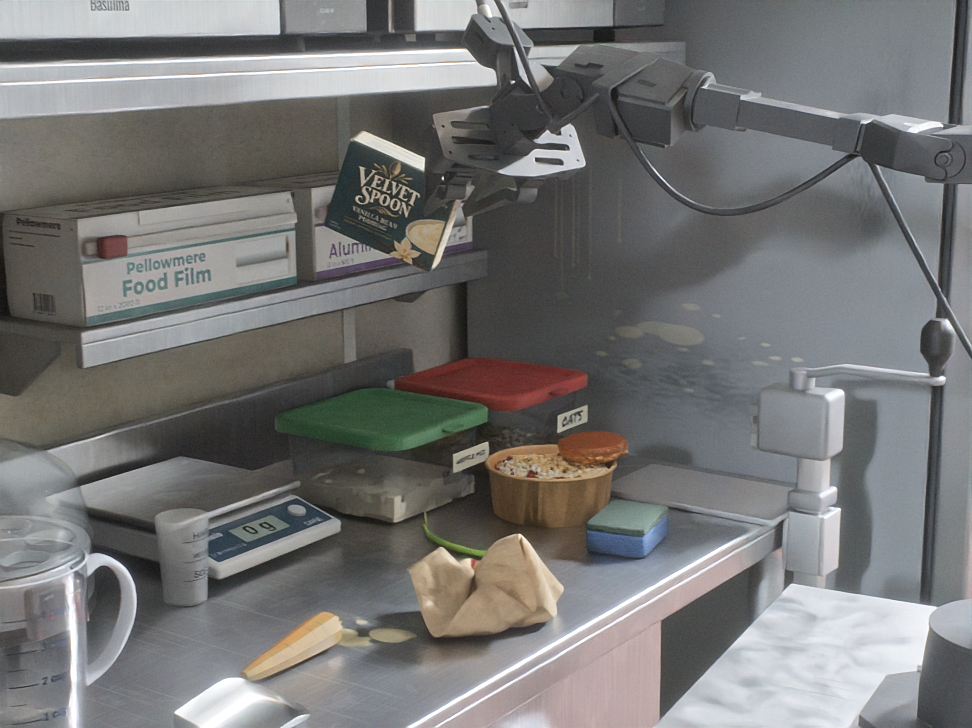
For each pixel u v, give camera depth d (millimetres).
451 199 1357
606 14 1779
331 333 2131
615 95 1238
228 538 1639
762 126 1187
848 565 2034
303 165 2044
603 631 1509
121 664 1404
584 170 2154
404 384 1988
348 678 1368
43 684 1207
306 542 1686
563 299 2213
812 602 1472
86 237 1590
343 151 2101
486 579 1461
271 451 2025
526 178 1382
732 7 1984
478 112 1343
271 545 1645
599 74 1235
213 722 1248
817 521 1775
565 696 1494
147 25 1242
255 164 1973
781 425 1774
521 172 1342
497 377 2037
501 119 1337
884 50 1882
